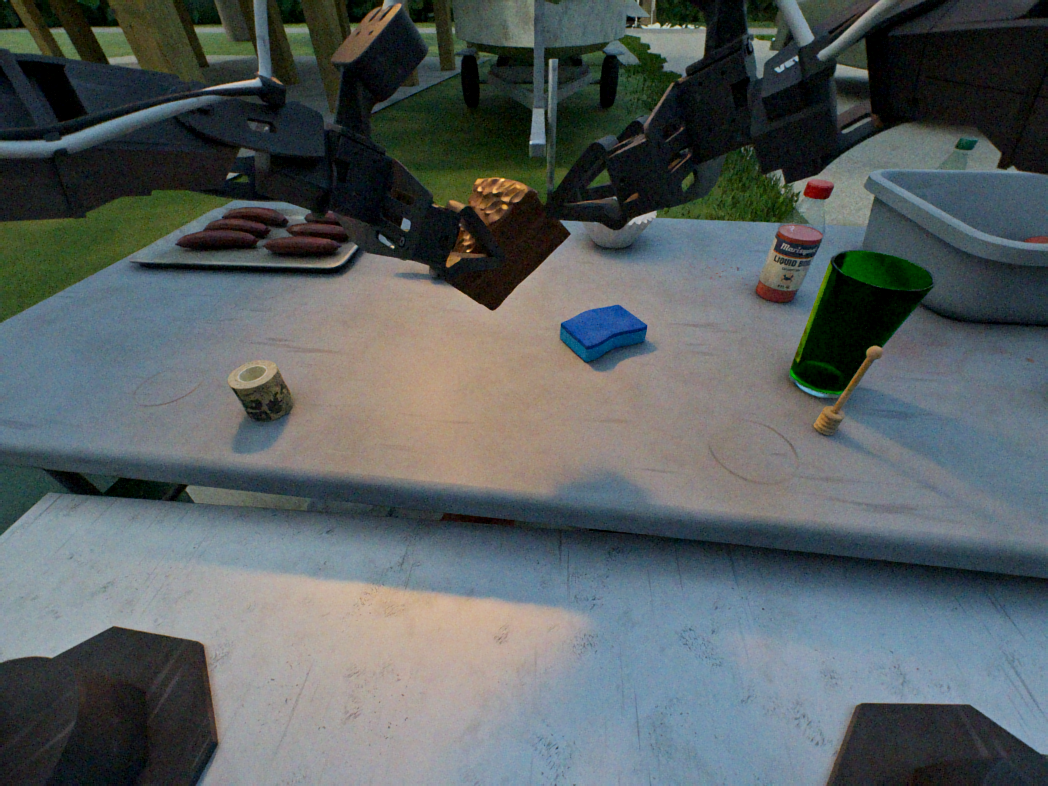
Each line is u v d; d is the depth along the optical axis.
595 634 0.384
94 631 0.386
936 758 0.313
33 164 0.180
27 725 0.270
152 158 0.205
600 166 0.324
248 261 0.776
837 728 0.333
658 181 0.220
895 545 0.377
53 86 0.191
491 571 0.427
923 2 0.175
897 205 0.665
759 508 0.393
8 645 0.378
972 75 0.174
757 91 0.231
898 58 0.190
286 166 0.253
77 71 0.186
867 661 0.367
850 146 0.227
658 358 0.561
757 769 0.315
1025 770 0.253
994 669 0.363
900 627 0.387
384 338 0.597
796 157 0.224
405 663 0.367
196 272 0.748
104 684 0.308
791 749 0.324
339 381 0.528
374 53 0.246
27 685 0.286
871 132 0.222
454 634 0.384
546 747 0.325
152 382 0.528
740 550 0.443
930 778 0.289
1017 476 0.419
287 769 0.316
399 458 0.438
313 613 0.397
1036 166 0.182
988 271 0.559
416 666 0.365
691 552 0.441
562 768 0.316
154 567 0.431
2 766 0.256
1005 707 0.343
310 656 0.371
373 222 0.300
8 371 0.544
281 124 0.242
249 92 0.219
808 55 0.187
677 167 0.236
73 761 0.266
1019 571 0.378
